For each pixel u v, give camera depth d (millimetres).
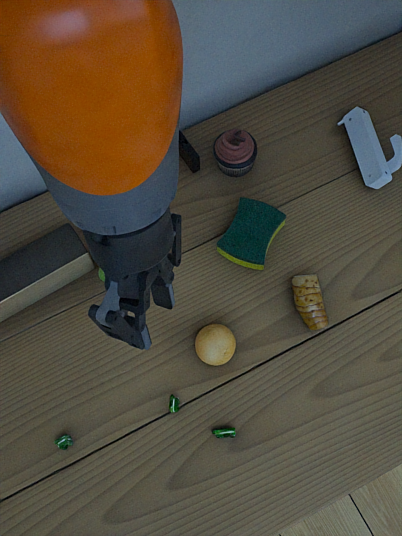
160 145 411
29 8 320
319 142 924
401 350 796
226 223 877
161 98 376
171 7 369
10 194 903
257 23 846
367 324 811
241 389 784
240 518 725
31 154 410
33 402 787
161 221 494
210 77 896
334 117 941
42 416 780
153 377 794
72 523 729
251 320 819
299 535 1430
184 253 861
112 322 520
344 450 751
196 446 759
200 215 883
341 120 922
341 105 949
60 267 783
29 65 334
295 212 880
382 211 875
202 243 868
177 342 811
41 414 781
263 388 783
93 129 369
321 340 805
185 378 792
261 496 733
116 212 441
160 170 432
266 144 926
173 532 722
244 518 725
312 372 789
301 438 758
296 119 942
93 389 791
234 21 821
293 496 732
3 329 827
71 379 797
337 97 955
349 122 910
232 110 952
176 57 378
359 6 923
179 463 751
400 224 866
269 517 724
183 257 858
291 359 797
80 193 424
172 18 367
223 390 784
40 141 379
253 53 896
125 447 761
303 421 766
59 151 385
